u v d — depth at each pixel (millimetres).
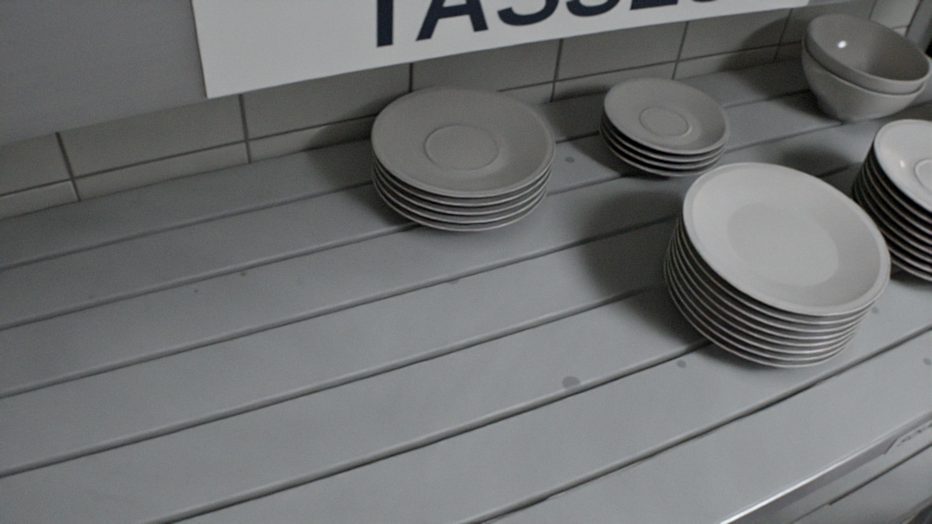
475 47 137
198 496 443
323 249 608
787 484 475
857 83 723
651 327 567
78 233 593
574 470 477
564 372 532
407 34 129
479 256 608
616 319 570
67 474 443
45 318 535
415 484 462
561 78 766
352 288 574
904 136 645
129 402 486
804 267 532
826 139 766
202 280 569
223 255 588
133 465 453
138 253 583
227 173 659
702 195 568
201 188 642
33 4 100
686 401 520
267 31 118
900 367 552
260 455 467
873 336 573
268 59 121
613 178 698
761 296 494
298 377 513
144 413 481
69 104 113
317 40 123
